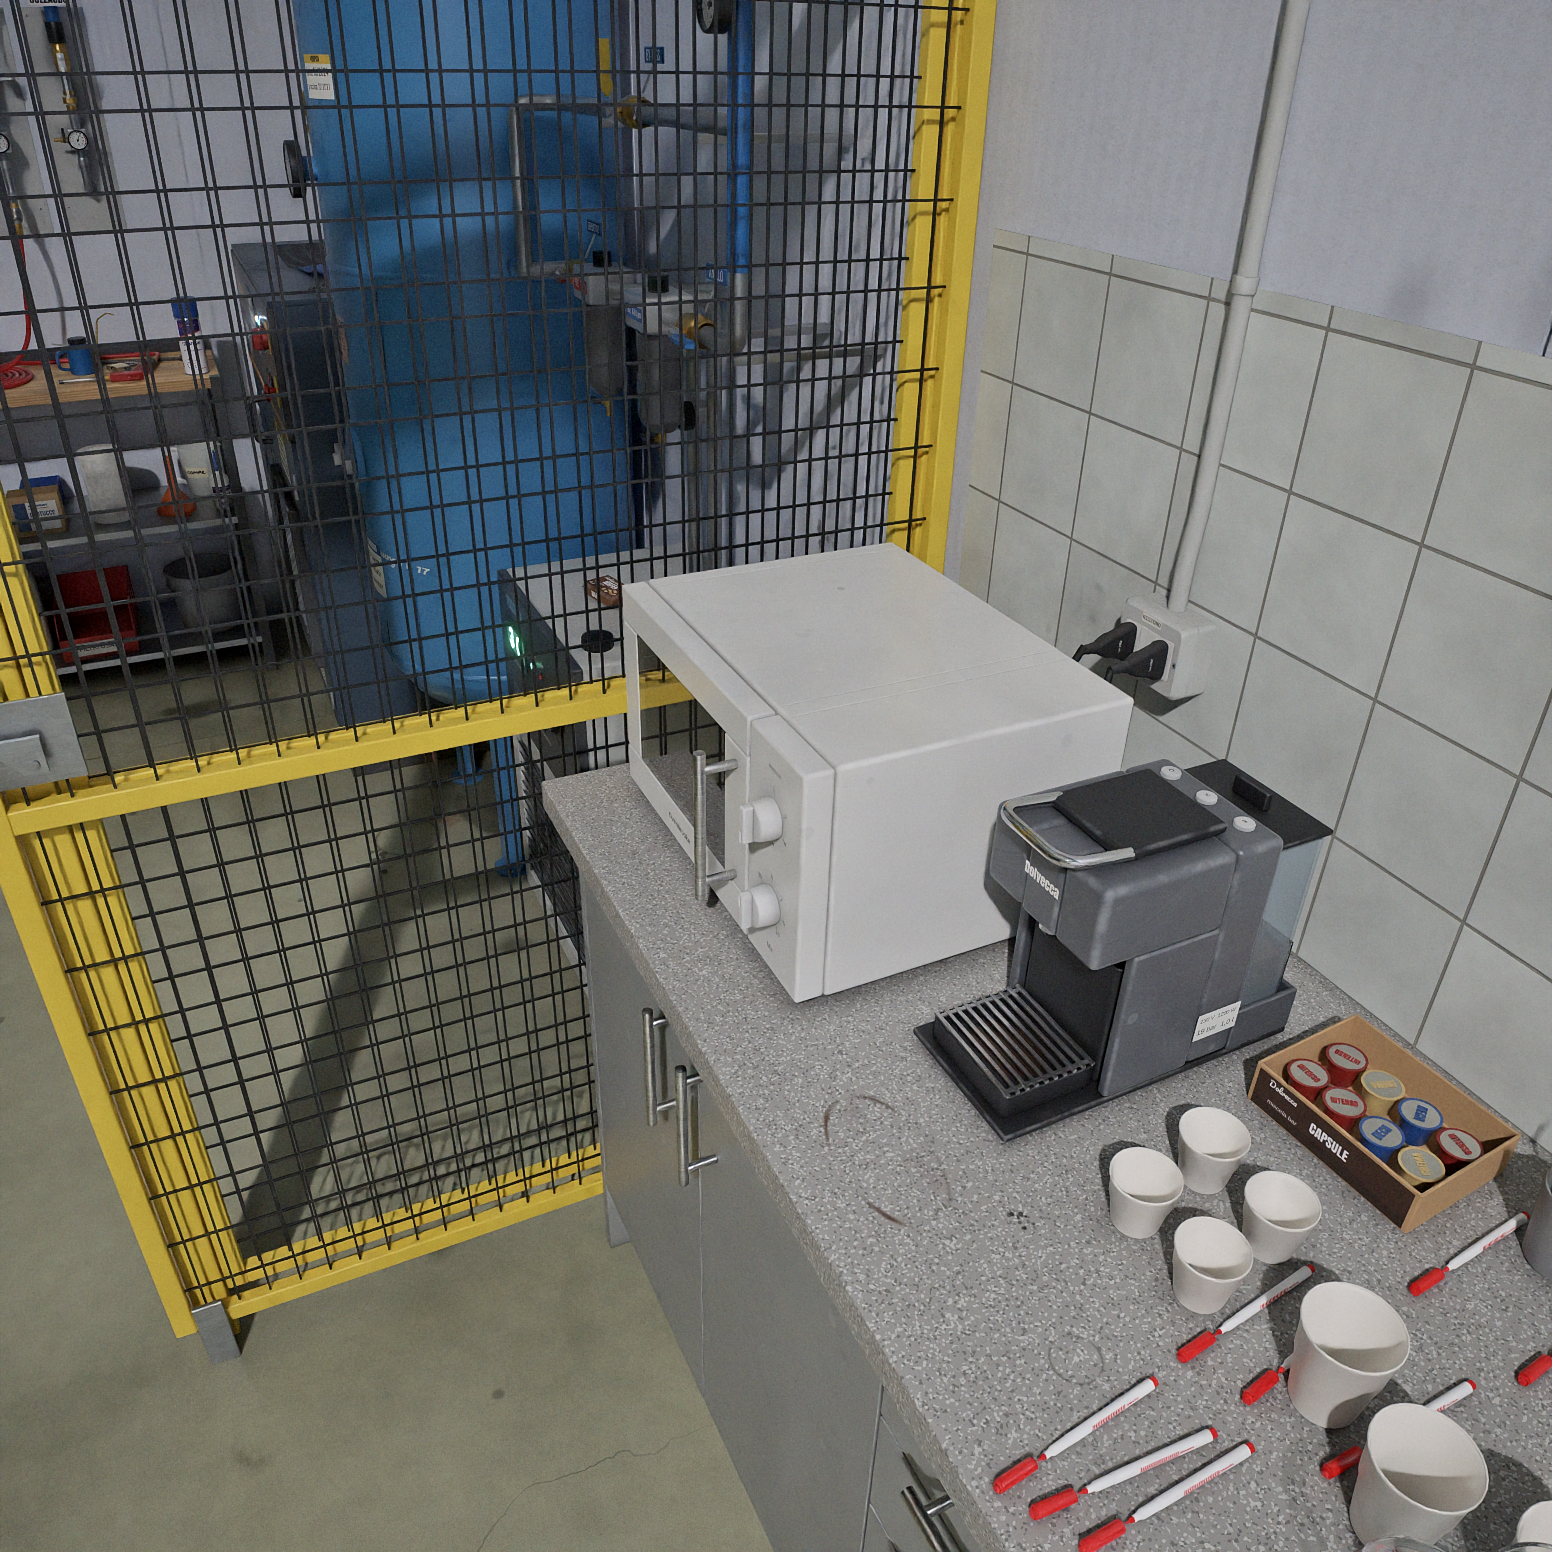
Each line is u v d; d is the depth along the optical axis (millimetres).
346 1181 2081
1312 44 1017
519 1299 1893
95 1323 1828
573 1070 1843
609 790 1502
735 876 1225
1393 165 976
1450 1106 1040
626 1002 1519
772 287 2018
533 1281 1921
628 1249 1978
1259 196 1079
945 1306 893
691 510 2204
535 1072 2316
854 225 1746
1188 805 1009
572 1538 1582
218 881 2811
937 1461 814
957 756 1090
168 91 3258
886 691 1158
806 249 1887
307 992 2492
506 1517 1603
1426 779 1067
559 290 2252
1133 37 1196
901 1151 1020
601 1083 1765
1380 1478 709
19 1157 2099
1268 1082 1051
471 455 2337
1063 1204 976
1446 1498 737
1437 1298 903
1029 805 1004
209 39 3243
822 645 1243
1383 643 1079
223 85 3308
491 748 2726
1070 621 1481
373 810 3086
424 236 2135
